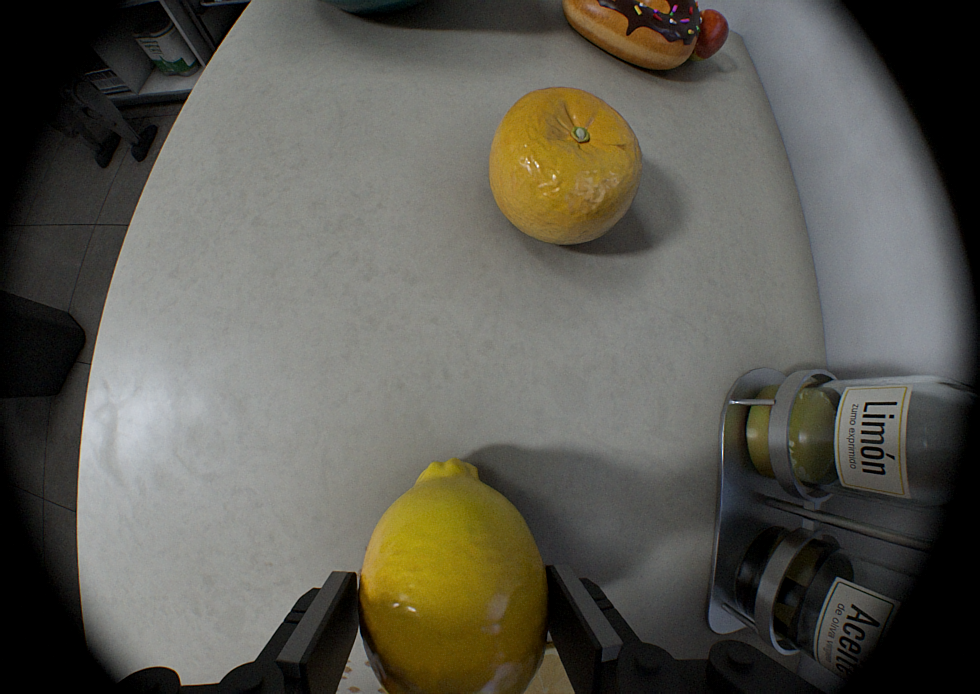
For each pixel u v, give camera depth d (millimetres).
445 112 149
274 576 105
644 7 141
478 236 140
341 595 67
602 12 148
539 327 137
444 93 151
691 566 129
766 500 136
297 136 136
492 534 76
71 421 785
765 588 104
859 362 142
